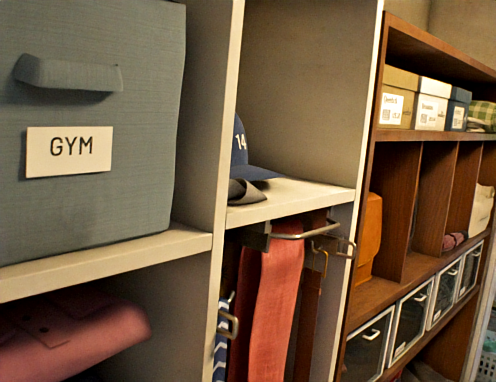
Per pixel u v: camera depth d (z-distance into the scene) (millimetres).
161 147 512
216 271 582
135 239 514
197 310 593
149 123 491
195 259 587
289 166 913
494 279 1968
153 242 511
